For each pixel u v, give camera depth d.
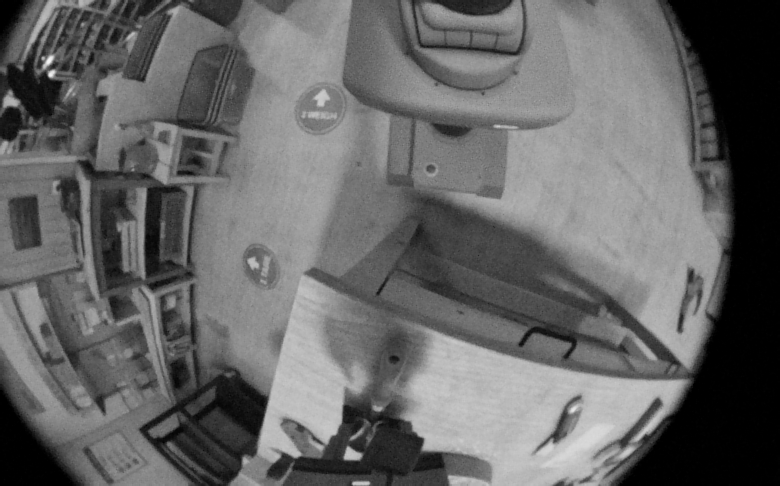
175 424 1.646
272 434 0.359
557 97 0.243
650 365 0.152
